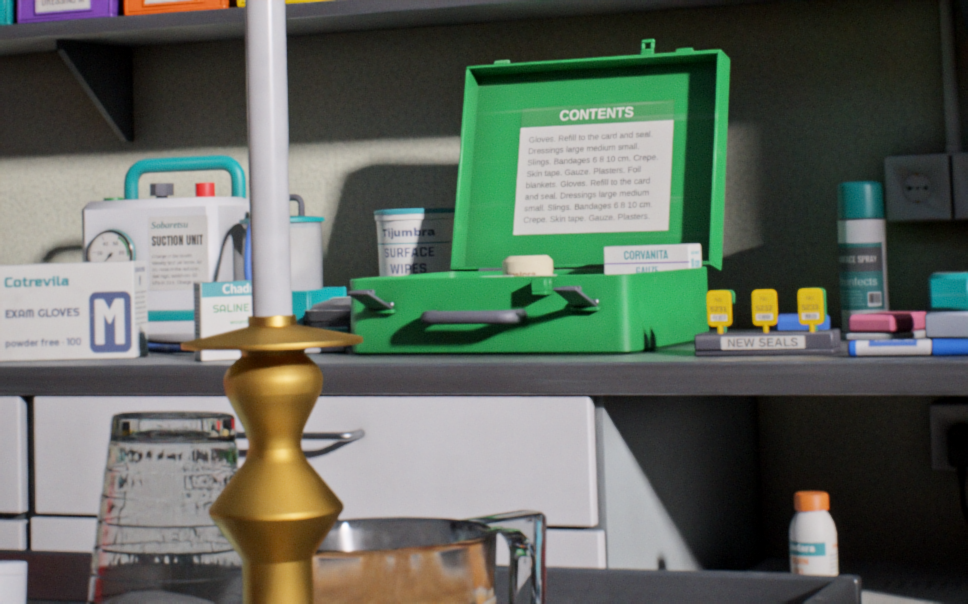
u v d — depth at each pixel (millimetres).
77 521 2532
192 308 2929
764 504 2896
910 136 2853
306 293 2885
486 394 2346
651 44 2798
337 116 3169
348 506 2403
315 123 3182
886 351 2229
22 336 2663
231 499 587
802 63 2913
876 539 2838
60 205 3338
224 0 2984
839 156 2887
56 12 3083
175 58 3277
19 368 2568
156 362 2542
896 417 2837
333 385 2413
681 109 2789
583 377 2303
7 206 3374
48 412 2556
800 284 2896
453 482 2358
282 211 600
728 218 2939
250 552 587
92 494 2527
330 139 3171
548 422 2321
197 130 3256
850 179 2879
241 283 2561
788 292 2902
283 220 600
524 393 2328
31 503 2580
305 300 2885
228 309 2552
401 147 3128
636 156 2795
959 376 2156
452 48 3107
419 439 2376
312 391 593
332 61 3178
